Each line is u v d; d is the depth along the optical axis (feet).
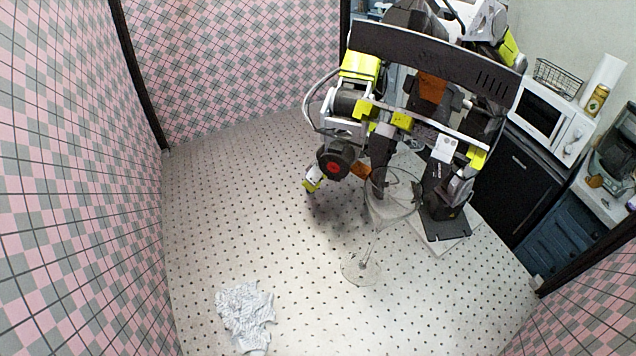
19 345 0.236
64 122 0.696
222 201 2.056
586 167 2.038
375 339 1.261
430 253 1.668
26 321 0.282
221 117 2.747
